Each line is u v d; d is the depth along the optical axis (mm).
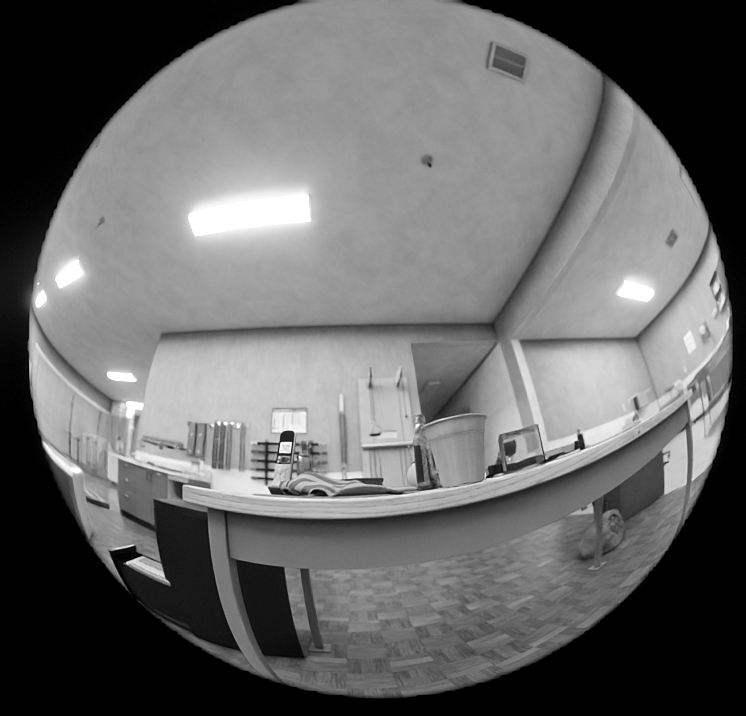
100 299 2491
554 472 342
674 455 1559
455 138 1704
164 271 2496
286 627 479
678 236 1702
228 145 1513
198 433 2761
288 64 1002
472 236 2646
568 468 344
